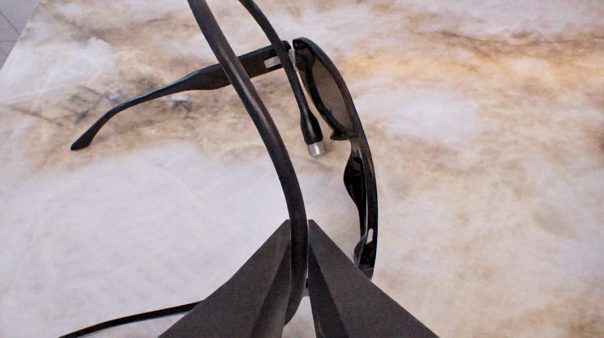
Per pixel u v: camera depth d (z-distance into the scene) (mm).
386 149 212
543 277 178
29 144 221
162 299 178
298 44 191
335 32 255
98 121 205
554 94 226
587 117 218
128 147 218
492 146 211
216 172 208
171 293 179
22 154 218
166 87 199
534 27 252
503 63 238
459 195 198
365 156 153
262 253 101
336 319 80
